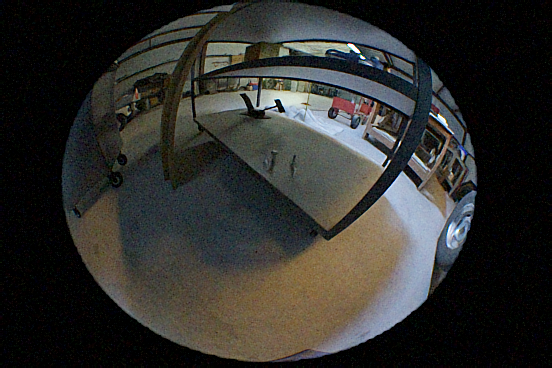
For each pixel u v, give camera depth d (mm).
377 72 82
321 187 452
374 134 1165
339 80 349
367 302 209
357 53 225
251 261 383
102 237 229
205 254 378
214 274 328
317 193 429
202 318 170
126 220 378
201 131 1073
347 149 707
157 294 187
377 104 963
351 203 407
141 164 688
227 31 289
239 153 560
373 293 238
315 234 413
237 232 461
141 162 704
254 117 946
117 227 328
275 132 754
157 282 232
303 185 451
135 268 231
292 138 713
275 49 550
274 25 237
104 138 292
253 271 356
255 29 302
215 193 584
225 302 251
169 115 407
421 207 592
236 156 557
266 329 169
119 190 490
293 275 351
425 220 492
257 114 958
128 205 441
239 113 1035
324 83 652
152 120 1560
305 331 151
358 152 705
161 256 324
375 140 1471
